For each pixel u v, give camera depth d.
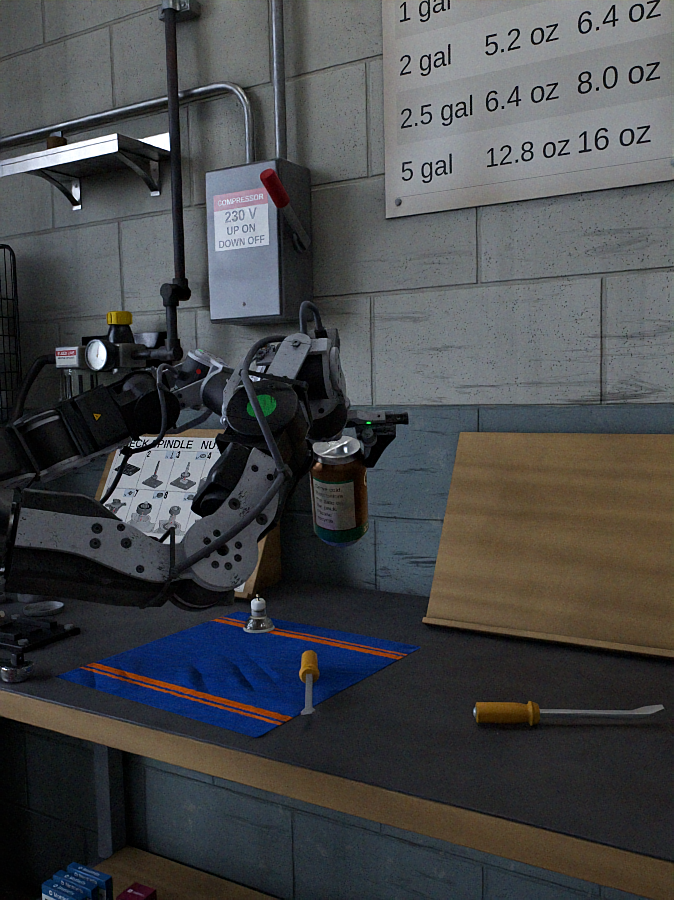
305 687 1.040
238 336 1.631
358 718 0.944
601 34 1.238
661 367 1.239
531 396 1.343
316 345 0.750
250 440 0.688
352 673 1.087
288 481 0.685
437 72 1.372
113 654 1.190
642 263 1.241
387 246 1.451
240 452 0.676
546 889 1.401
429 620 1.267
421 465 1.453
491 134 1.335
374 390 1.488
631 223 1.244
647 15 1.204
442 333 1.412
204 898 1.666
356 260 1.484
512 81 1.311
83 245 1.824
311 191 1.519
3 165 1.700
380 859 1.565
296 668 1.109
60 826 2.027
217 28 1.595
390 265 1.451
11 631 1.250
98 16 1.746
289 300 1.464
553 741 0.873
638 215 1.238
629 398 1.266
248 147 1.553
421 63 1.385
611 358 1.275
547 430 1.335
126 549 0.604
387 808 0.786
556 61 1.274
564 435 1.299
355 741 0.884
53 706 1.018
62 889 1.534
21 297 1.939
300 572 1.603
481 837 0.739
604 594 1.173
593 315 1.283
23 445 0.996
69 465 1.030
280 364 0.738
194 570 0.614
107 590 0.604
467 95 1.350
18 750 2.085
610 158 1.246
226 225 1.492
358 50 1.448
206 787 1.773
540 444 1.312
